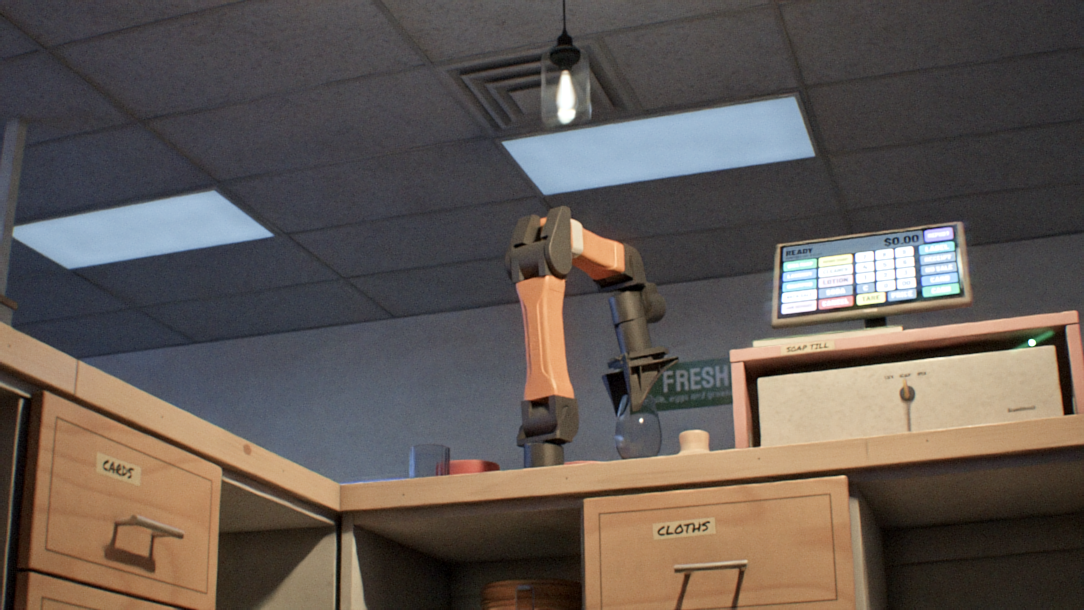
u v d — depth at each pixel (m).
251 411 7.653
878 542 2.074
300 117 5.357
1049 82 5.136
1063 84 5.149
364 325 7.596
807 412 1.906
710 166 5.795
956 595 2.107
